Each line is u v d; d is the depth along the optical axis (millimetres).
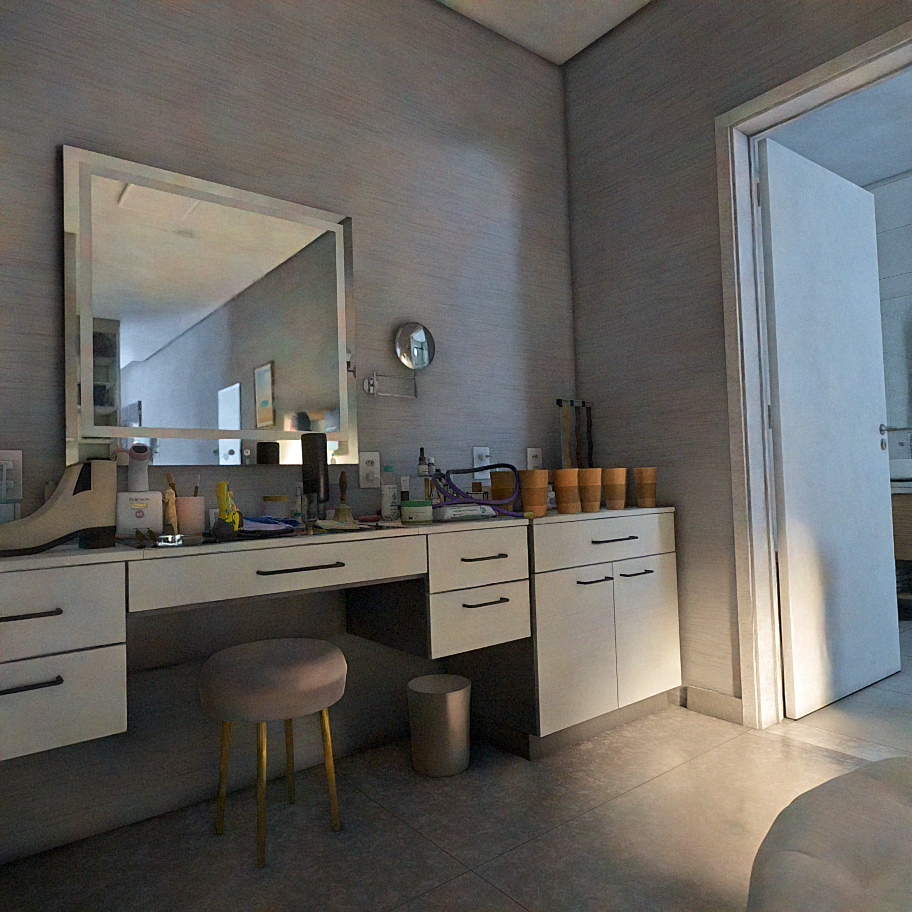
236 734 1910
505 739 2125
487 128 2643
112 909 1375
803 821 747
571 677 2083
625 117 2676
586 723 2200
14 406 1617
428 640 1767
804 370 2451
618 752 2081
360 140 2271
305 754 2037
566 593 2088
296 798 1841
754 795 1776
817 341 2522
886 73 2018
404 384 2333
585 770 1960
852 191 2771
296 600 2024
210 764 1861
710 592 2380
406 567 1720
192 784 1828
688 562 2450
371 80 2311
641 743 2146
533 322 2750
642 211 2611
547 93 2874
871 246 2855
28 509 1624
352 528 1716
